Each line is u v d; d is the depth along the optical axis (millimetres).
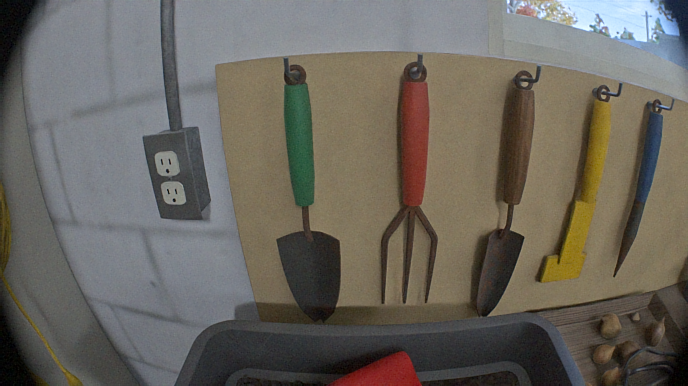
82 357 511
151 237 469
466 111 345
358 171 382
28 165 411
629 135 331
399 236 413
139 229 465
